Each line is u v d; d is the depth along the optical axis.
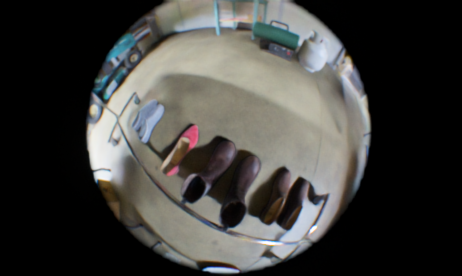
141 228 0.227
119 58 0.640
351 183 0.246
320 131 0.445
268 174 0.389
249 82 0.589
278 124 0.475
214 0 0.477
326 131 0.442
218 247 0.243
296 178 0.367
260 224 0.296
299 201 0.276
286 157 0.411
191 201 0.230
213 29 1.299
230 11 0.952
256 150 0.433
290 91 0.560
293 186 0.354
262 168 0.401
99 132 0.543
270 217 0.288
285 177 0.346
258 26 0.568
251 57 0.722
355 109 0.512
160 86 0.640
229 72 0.635
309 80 0.621
